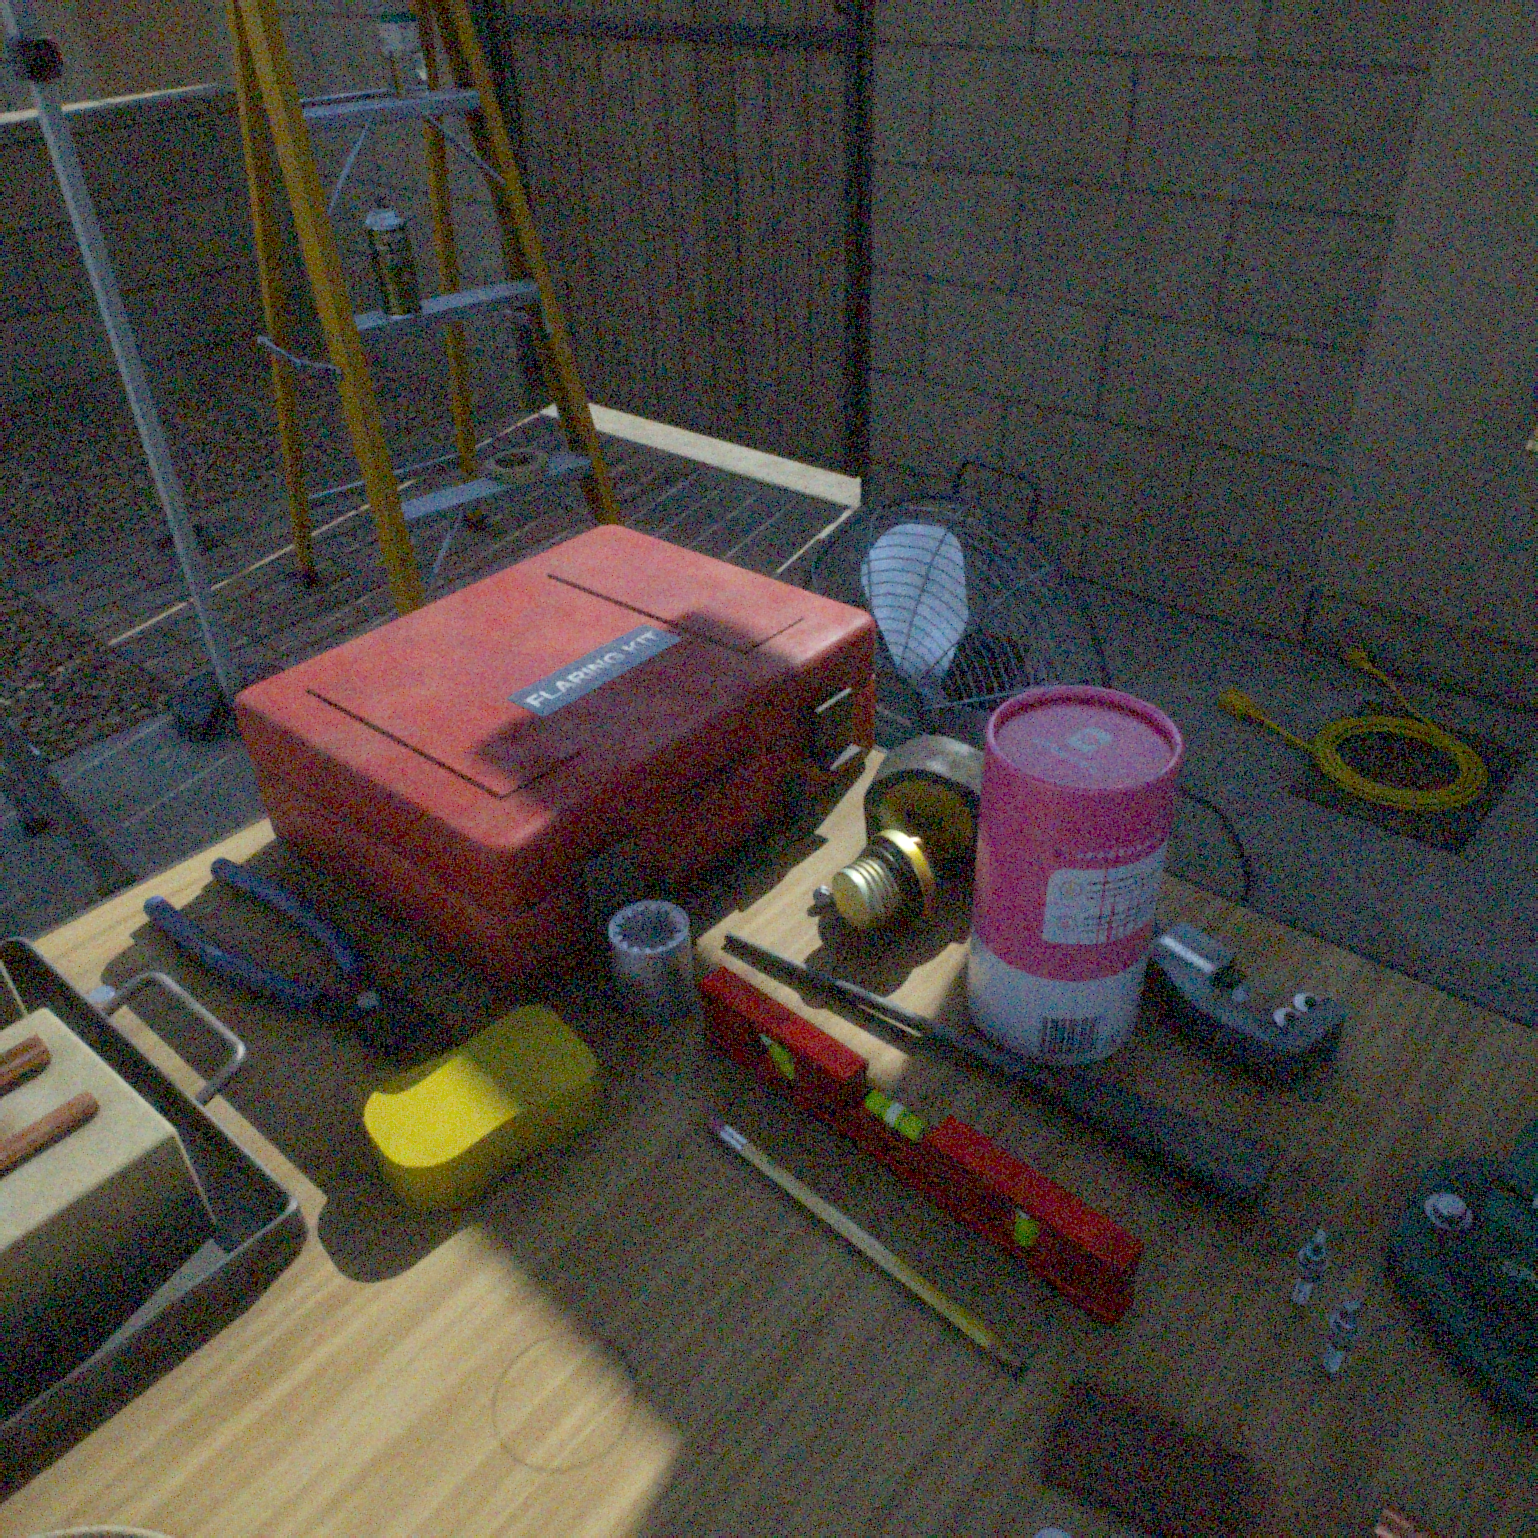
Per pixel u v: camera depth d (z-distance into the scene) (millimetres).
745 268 2935
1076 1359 499
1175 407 2362
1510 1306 493
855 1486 463
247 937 718
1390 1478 458
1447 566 2174
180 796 2130
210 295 3855
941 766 707
